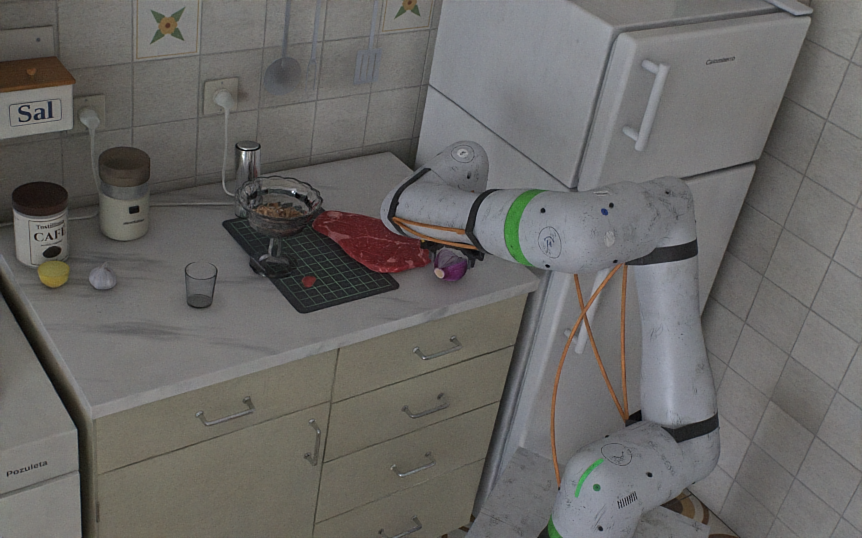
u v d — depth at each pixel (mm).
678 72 2161
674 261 1690
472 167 1974
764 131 2463
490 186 2499
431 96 2617
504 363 2457
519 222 1642
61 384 1987
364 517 2478
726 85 2279
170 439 1972
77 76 2142
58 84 1990
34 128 2020
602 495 1635
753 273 2764
